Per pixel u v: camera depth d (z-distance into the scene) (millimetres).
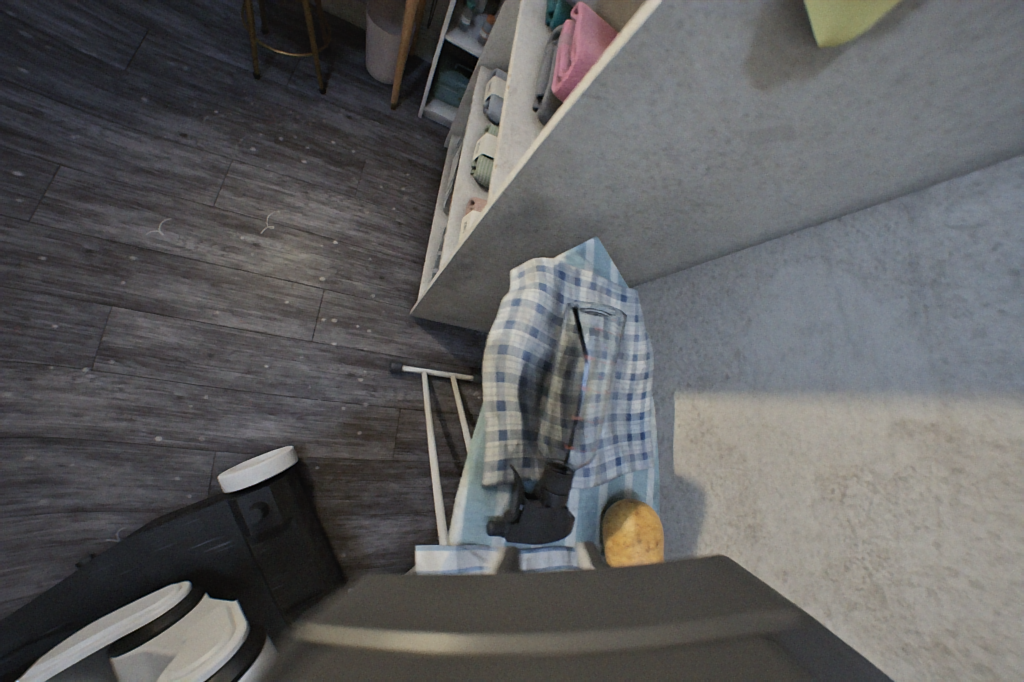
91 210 669
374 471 983
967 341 224
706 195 336
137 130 731
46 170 633
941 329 239
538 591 55
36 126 634
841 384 305
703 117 241
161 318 737
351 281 1016
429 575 65
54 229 631
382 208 1096
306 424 901
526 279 362
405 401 1063
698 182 318
